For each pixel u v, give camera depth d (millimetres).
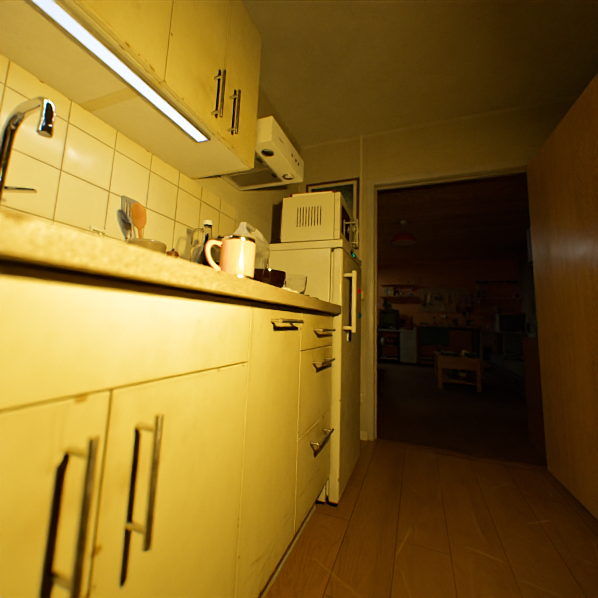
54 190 858
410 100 2146
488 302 6823
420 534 1225
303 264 1563
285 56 1827
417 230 5016
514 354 4730
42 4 608
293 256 1590
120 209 1050
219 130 1049
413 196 3719
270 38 1714
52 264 322
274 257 1629
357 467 1779
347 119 2368
